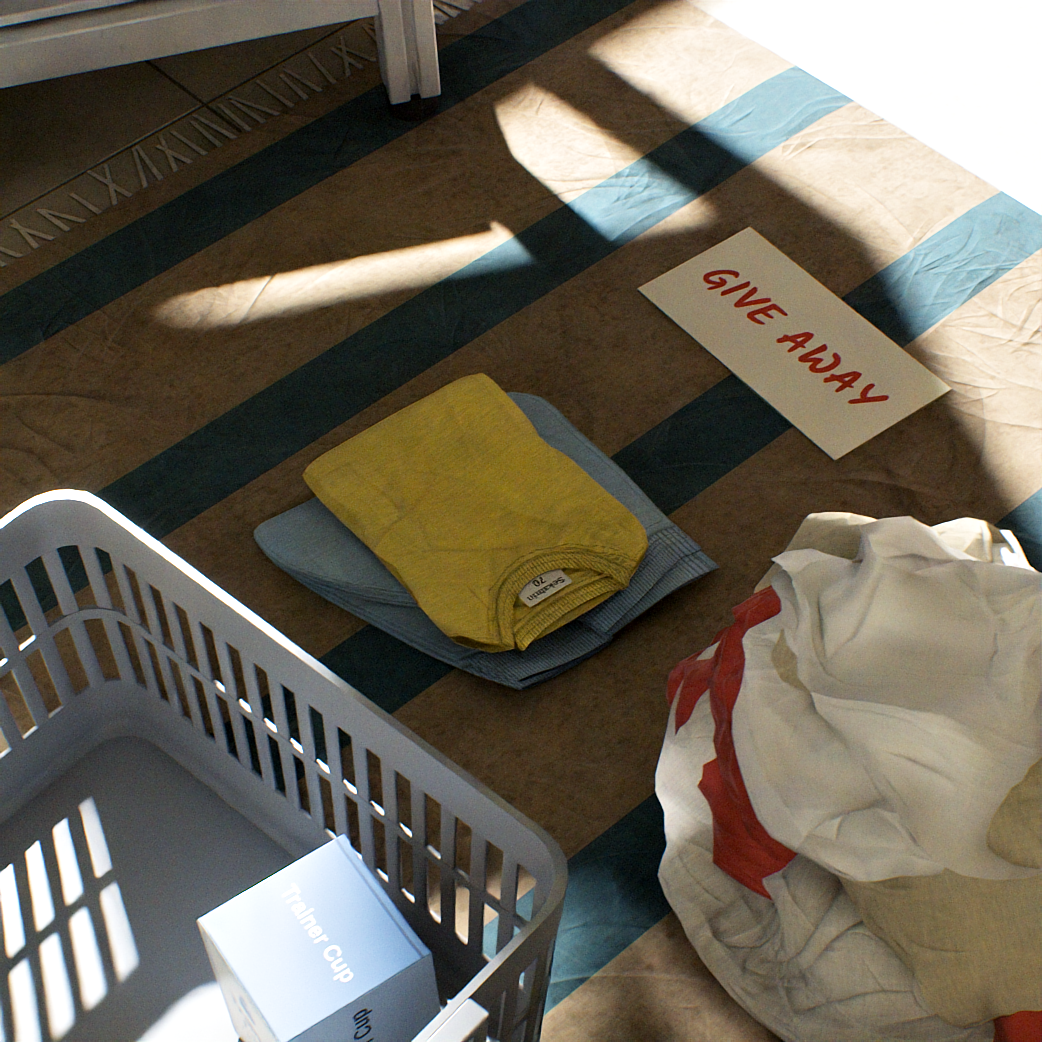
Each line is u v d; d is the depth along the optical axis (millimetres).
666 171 1535
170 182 1556
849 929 972
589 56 1628
